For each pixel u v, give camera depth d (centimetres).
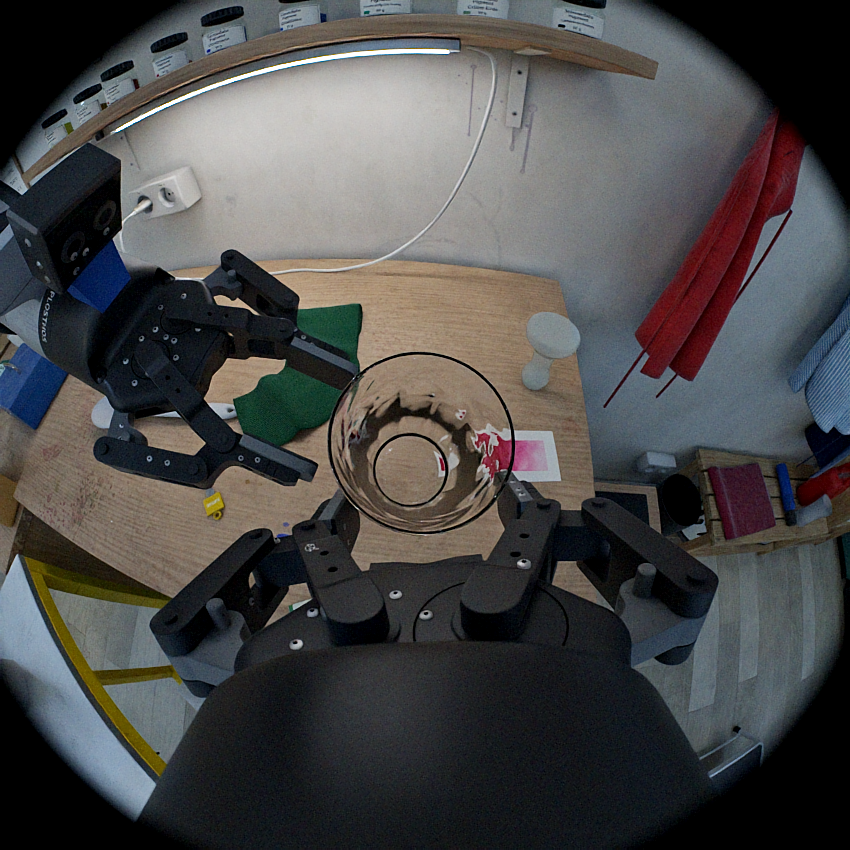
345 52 18.5
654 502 72.7
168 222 47.8
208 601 6.9
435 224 47.9
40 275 6.7
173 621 5.9
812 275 30.4
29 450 38.9
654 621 5.5
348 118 33.5
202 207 45.7
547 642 5.2
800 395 56.2
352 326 43.5
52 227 5.2
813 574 89.8
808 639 72.0
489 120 31.9
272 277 16.6
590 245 45.4
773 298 39.2
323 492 33.2
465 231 48.2
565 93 26.1
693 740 65.3
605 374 70.9
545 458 34.8
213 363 15.2
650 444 93.2
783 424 68.5
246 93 28.6
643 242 41.9
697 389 67.4
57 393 45.9
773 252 32.1
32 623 21.2
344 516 13.3
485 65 25.1
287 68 26.1
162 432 36.6
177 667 5.6
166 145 33.7
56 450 34.8
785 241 29.1
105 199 7.0
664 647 5.2
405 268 51.8
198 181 41.0
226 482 33.5
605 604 102.3
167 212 41.4
